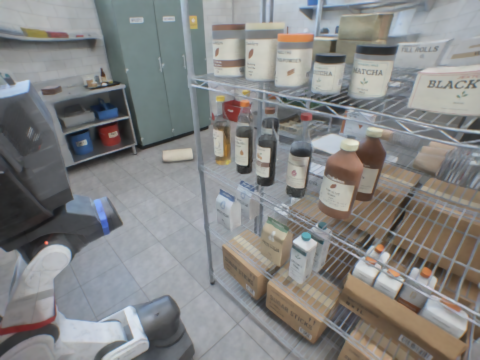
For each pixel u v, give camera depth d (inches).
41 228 26.72
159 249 76.82
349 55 45.57
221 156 44.57
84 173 119.08
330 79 25.60
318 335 46.87
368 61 22.86
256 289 53.97
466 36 95.36
